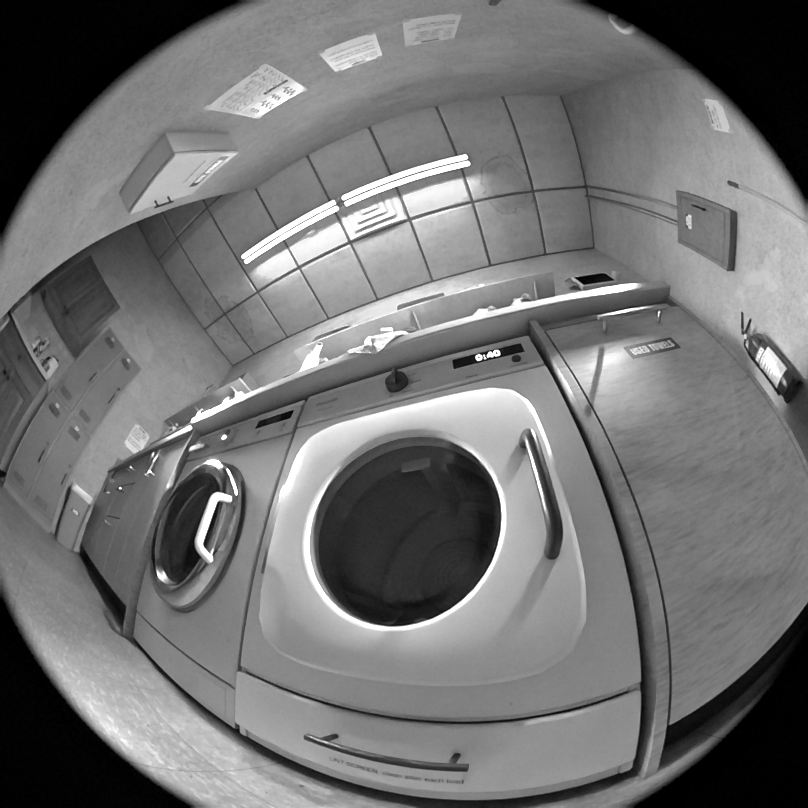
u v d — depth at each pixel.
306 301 2.743
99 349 1.274
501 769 0.105
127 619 0.353
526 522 0.298
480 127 1.425
